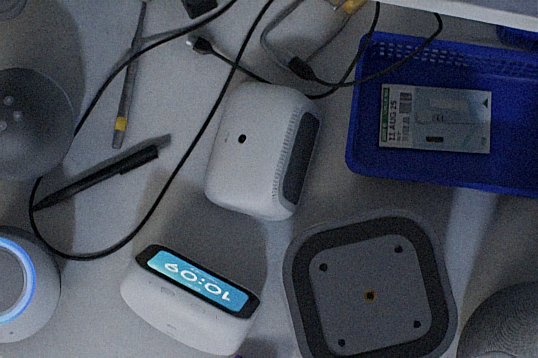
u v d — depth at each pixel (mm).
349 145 977
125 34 1055
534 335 806
